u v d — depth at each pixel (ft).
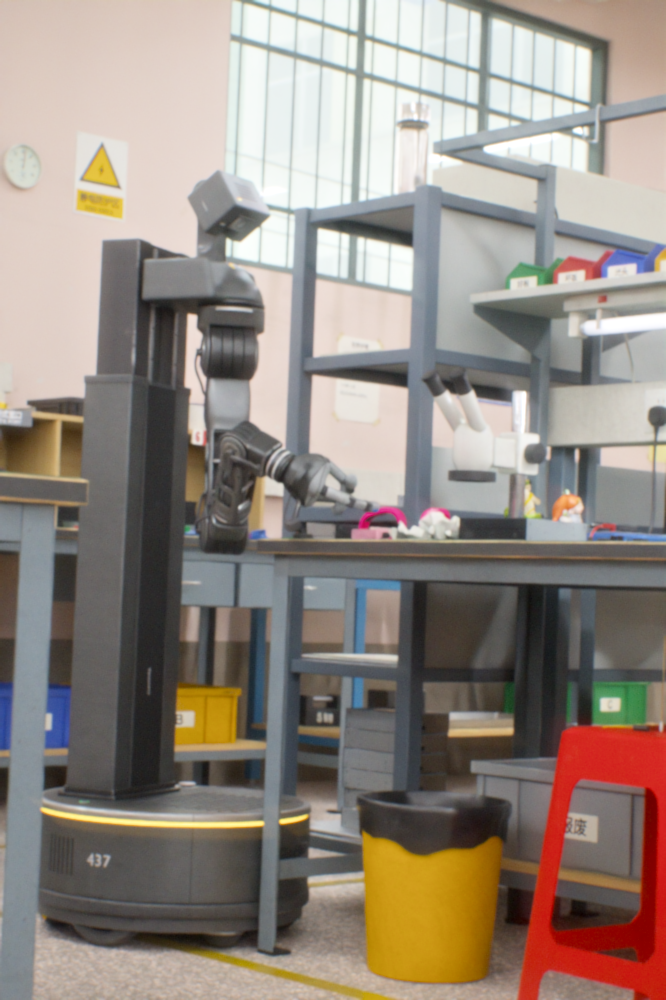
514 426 12.377
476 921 10.882
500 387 14.993
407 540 10.713
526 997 9.854
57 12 19.970
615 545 9.603
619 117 11.476
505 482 13.323
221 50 21.421
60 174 19.976
